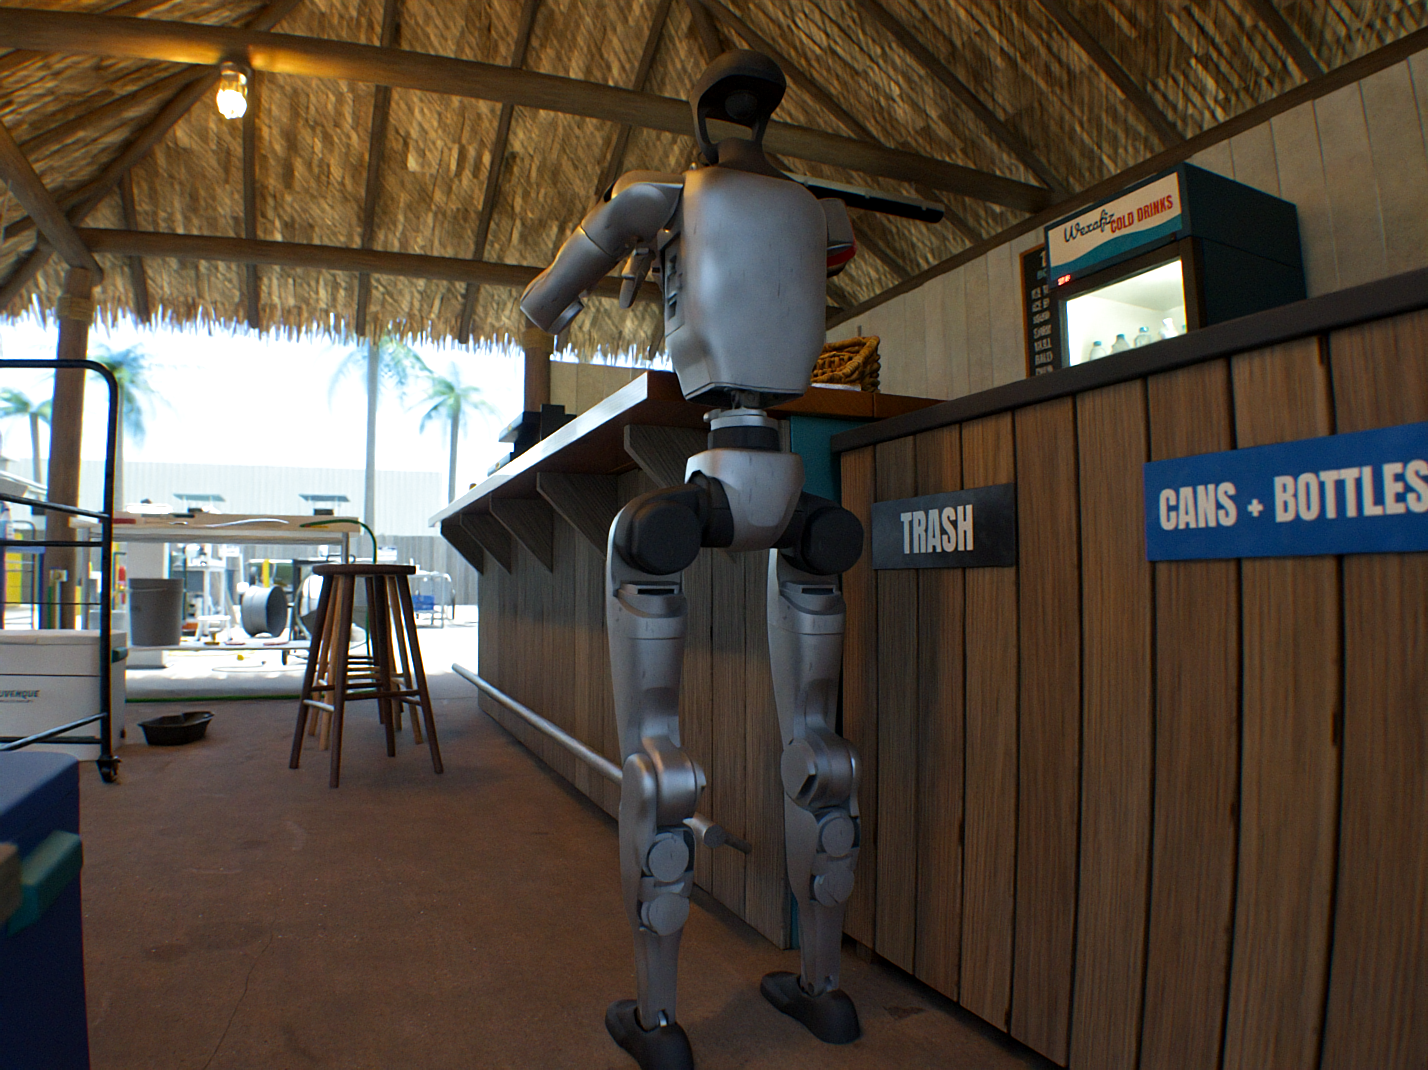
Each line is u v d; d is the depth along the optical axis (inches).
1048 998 36.91
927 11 156.02
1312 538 26.70
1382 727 24.32
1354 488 25.33
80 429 183.20
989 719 41.69
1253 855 28.27
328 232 211.19
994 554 41.49
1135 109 149.37
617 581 43.25
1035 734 38.78
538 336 220.50
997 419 41.62
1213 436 30.53
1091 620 35.96
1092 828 35.35
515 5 175.62
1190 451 31.48
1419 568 23.45
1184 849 31.02
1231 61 130.39
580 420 64.79
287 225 206.82
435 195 209.62
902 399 57.83
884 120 187.27
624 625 41.86
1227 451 29.81
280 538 179.86
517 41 178.98
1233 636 29.64
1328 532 26.17
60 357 180.19
